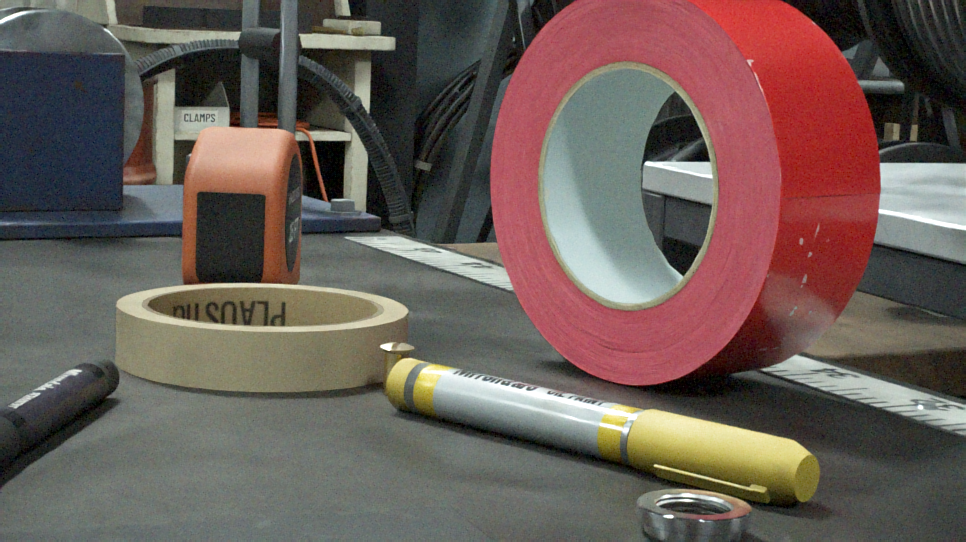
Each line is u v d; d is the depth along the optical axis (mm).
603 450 505
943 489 498
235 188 708
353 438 524
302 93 4900
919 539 450
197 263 711
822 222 573
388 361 579
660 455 490
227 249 710
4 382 578
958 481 508
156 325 586
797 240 567
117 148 952
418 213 5342
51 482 466
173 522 425
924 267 821
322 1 4830
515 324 719
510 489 477
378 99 4848
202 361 580
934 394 623
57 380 525
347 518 434
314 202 1034
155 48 4351
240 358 578
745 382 628
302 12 4493
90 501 450
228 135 730
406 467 494
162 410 549
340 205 981
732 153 571
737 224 572
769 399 602
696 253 1048
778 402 598
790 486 467
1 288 752
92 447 502
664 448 490
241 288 659
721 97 574
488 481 484
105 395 552
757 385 623
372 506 456
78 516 437
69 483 466
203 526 423
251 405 560
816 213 570
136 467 483
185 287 655
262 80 4972
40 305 716
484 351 662
